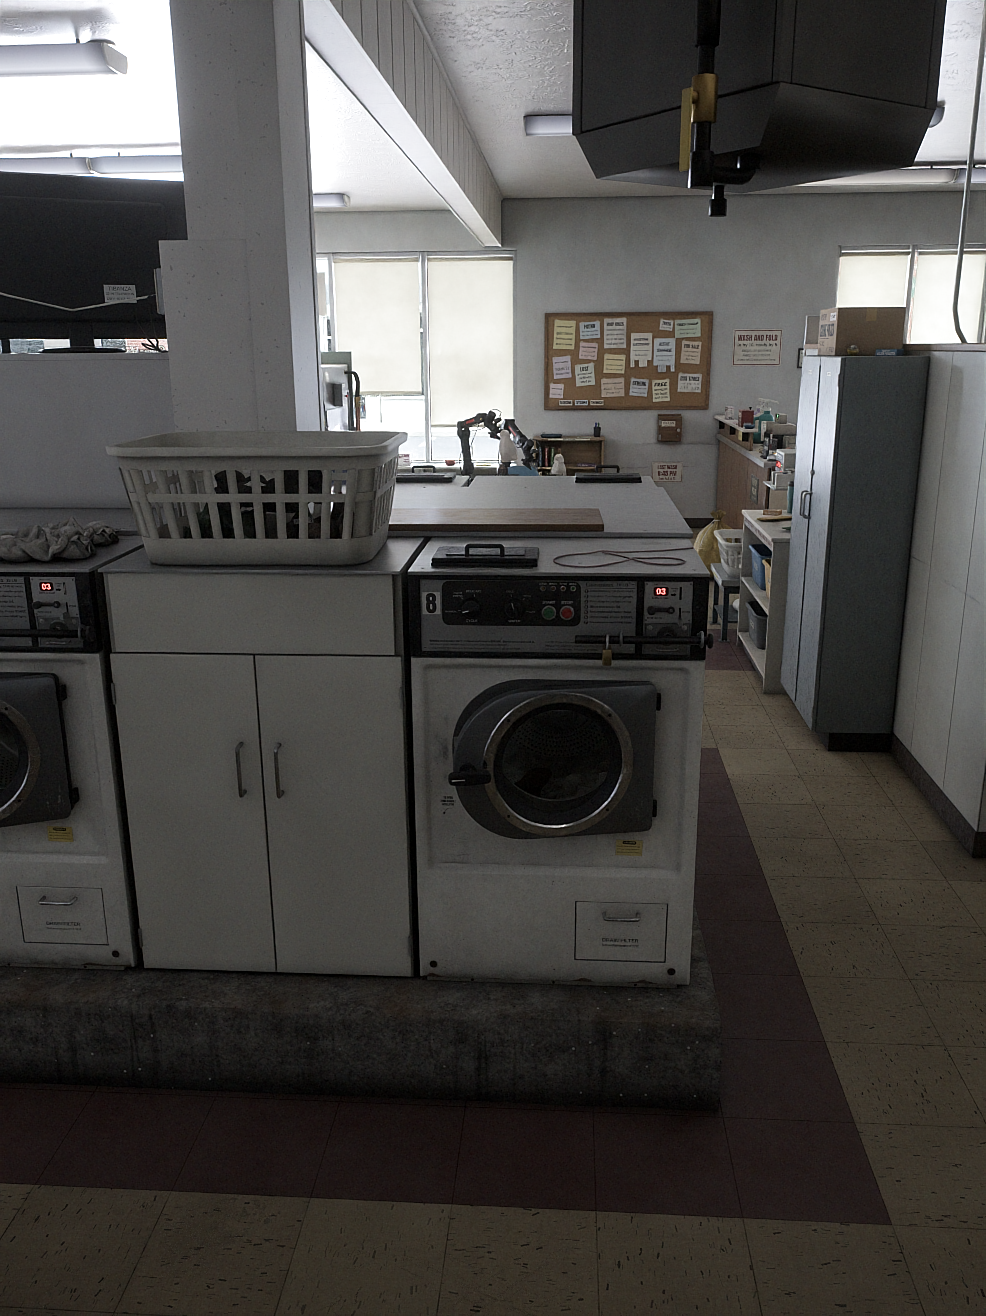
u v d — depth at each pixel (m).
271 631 2.437
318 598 2.408
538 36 4.752
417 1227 2.222
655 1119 2.527
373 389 10.562
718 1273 2.107
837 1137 2.465
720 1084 2.644
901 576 4.560
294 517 2.628
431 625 2.407
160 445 2.657
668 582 2.335
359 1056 2.579
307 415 2.964
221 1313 2.027
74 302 3.168
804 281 9.970
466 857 2.570
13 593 2.454
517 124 6.637
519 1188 2.323
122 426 3.162
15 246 3.069
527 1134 2.482
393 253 10.221
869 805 4.234
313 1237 2.199
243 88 2.630
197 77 2.866
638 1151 2.427
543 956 2.614
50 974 2.702
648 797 2.453
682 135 1.394
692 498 10.590
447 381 10.492
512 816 2.414
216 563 2.432
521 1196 2.301
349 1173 2.368
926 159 8.014
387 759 2.502
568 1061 2.542
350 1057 2.581
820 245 9.876
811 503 4.828
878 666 4.674
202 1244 2.184
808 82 1.386
